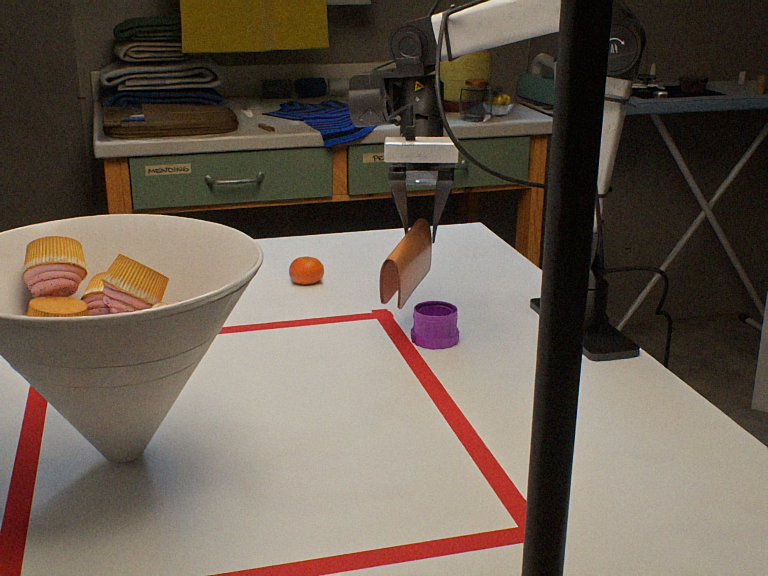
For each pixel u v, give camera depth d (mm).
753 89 3057
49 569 807
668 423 1051
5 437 1014
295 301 1387
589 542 846
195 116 2374
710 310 3650
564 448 388
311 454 985
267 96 2830
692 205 3467
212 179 2337
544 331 373
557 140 347
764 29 3303
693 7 3202
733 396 3023
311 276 1436
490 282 1466
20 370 861
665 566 815
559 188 352
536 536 404
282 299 1395
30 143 2780
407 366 1184
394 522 873
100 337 792
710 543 846
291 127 2438
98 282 971
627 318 3272
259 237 3065
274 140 2361
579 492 921
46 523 869
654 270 1250
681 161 3049
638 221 3428
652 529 865
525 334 1279
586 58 333
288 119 2537
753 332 3504
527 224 2680
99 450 952
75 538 848
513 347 1239
